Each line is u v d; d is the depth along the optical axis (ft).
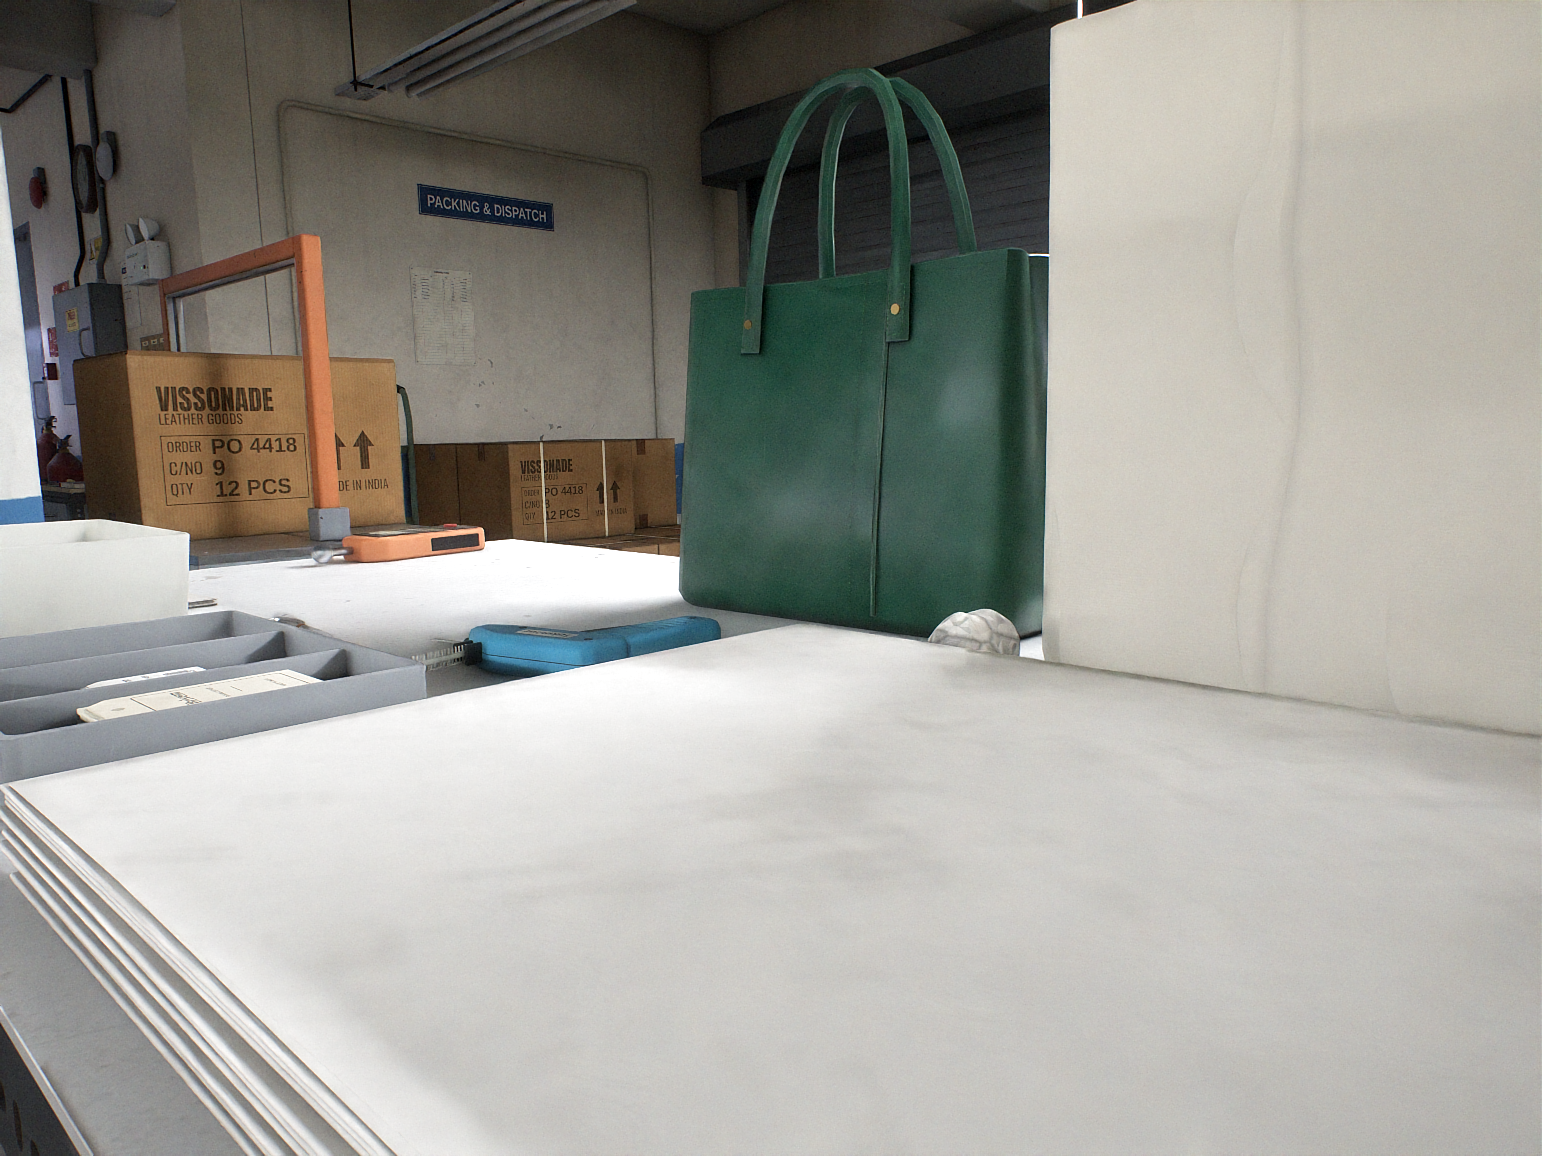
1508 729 1.521
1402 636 1.598
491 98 16.801
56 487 14.479
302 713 1.526
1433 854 0.901
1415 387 1.597
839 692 1.476
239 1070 0.688
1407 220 1.512
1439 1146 0.547
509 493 14.262
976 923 0.791
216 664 1.937
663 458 16.784
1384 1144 0.548
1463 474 1.559
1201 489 1.823
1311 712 1.332
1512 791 1.047
